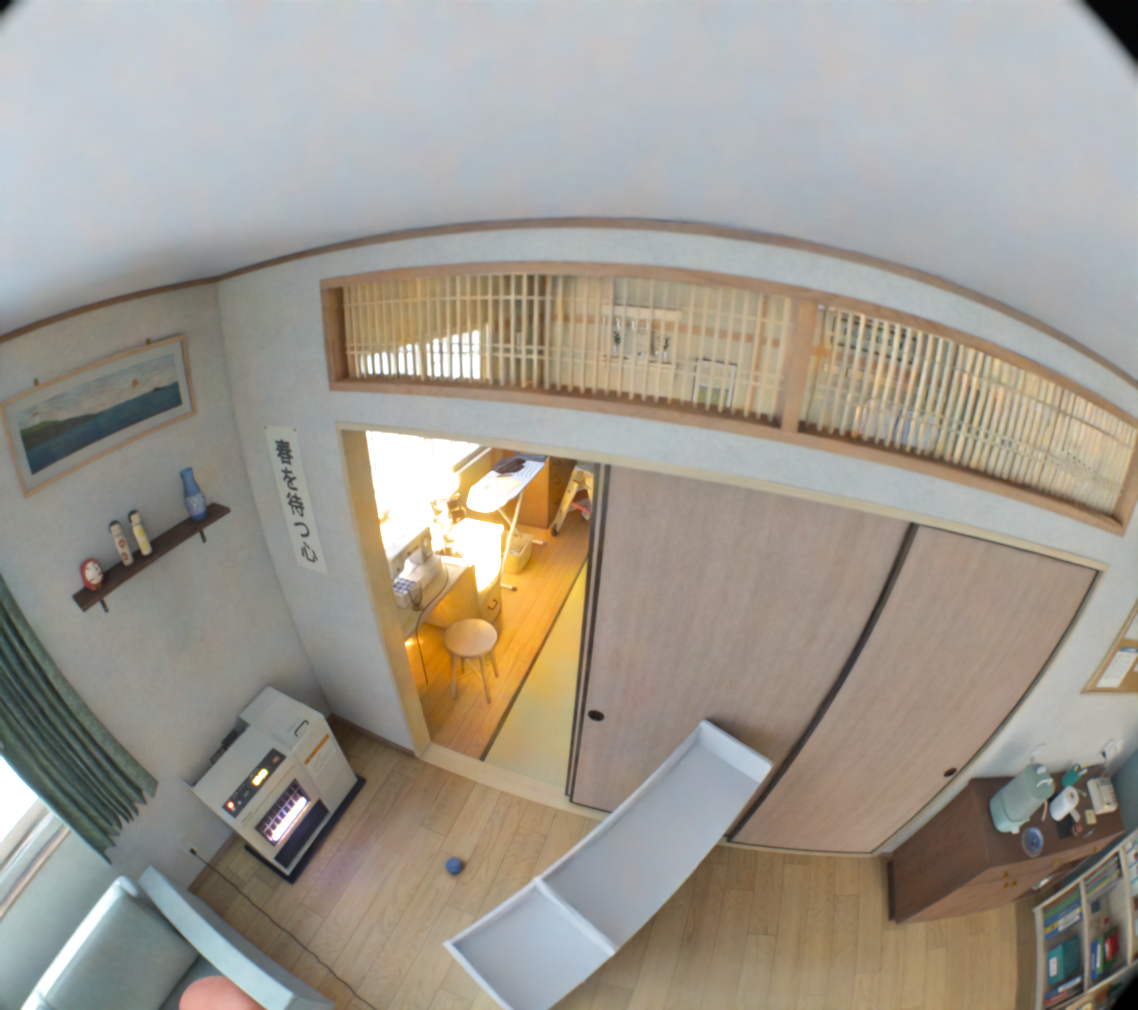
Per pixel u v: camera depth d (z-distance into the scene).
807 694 1.283
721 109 0.233
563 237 0.895
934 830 1.213
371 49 0.151
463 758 2.258
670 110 0.253
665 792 1.292
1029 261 0.275
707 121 0.262
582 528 4.481
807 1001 0.951
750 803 1.633
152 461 1.192
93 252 0.359
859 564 1.043
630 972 1.246
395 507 2.842
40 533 0.787
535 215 0.842
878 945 1.082
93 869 0.763
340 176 0.417
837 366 3.694
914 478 0.852
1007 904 0.900
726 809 1.215
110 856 0.870
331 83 0.183
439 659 2.914
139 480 1.151
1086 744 0.831
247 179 0.337
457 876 1.656
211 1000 0.604
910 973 0.867
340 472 1.438
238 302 1.266
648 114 0.268
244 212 0.478
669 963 1.267
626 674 1.488
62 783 0.721
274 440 1.489
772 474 0.984
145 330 1.039
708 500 1.121
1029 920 0.712
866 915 1.251
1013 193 0.159
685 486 1.126
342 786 1.907
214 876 1.366
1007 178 0.144
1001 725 1.012
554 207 0.742
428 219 0.841
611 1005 1.110
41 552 0.793
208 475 1.448
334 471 1.446
